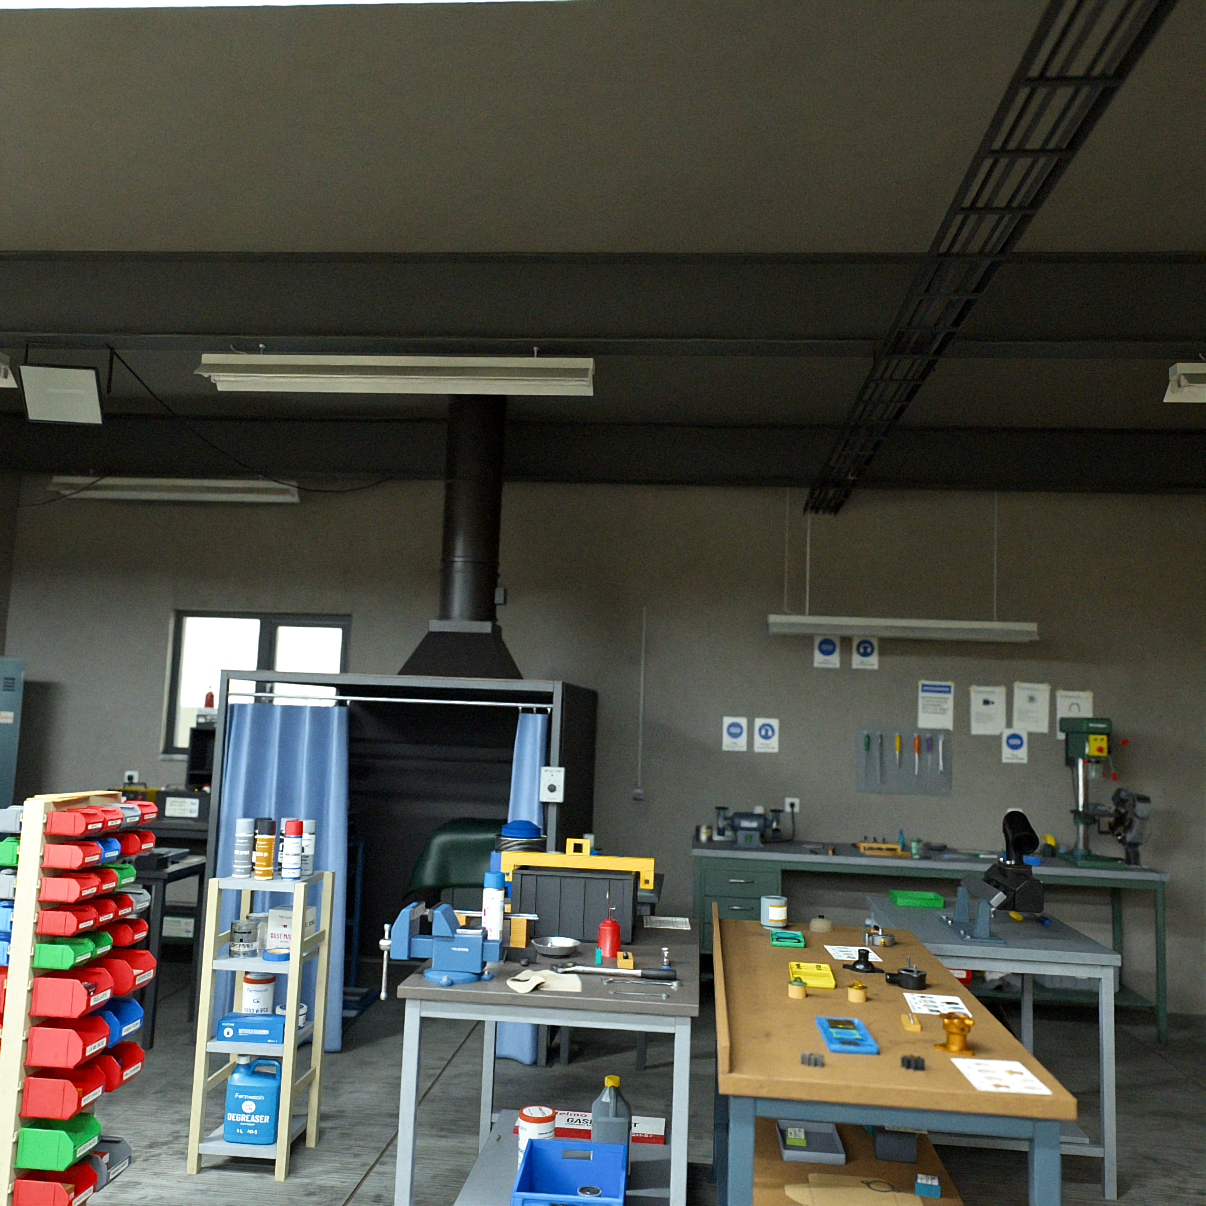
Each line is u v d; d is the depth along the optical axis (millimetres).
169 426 7186
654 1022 2984
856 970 3429
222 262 4580
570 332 4417
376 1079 5037
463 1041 5669
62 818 3250
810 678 7255
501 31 2975
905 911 4896
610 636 7400
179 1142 4248
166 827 6818
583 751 6524
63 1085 3174
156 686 7643
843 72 3101
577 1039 5769
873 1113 2384
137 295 4598
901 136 3424
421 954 3145
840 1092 2366
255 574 7664
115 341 4571
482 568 6171
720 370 5777
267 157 3713
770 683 7274
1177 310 4214
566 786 5740
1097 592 7150
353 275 4524
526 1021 3014
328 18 2951
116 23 3015
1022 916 4896
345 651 7640
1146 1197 4105
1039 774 7065
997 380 5769
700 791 7242
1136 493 6676
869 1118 2384
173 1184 3882
